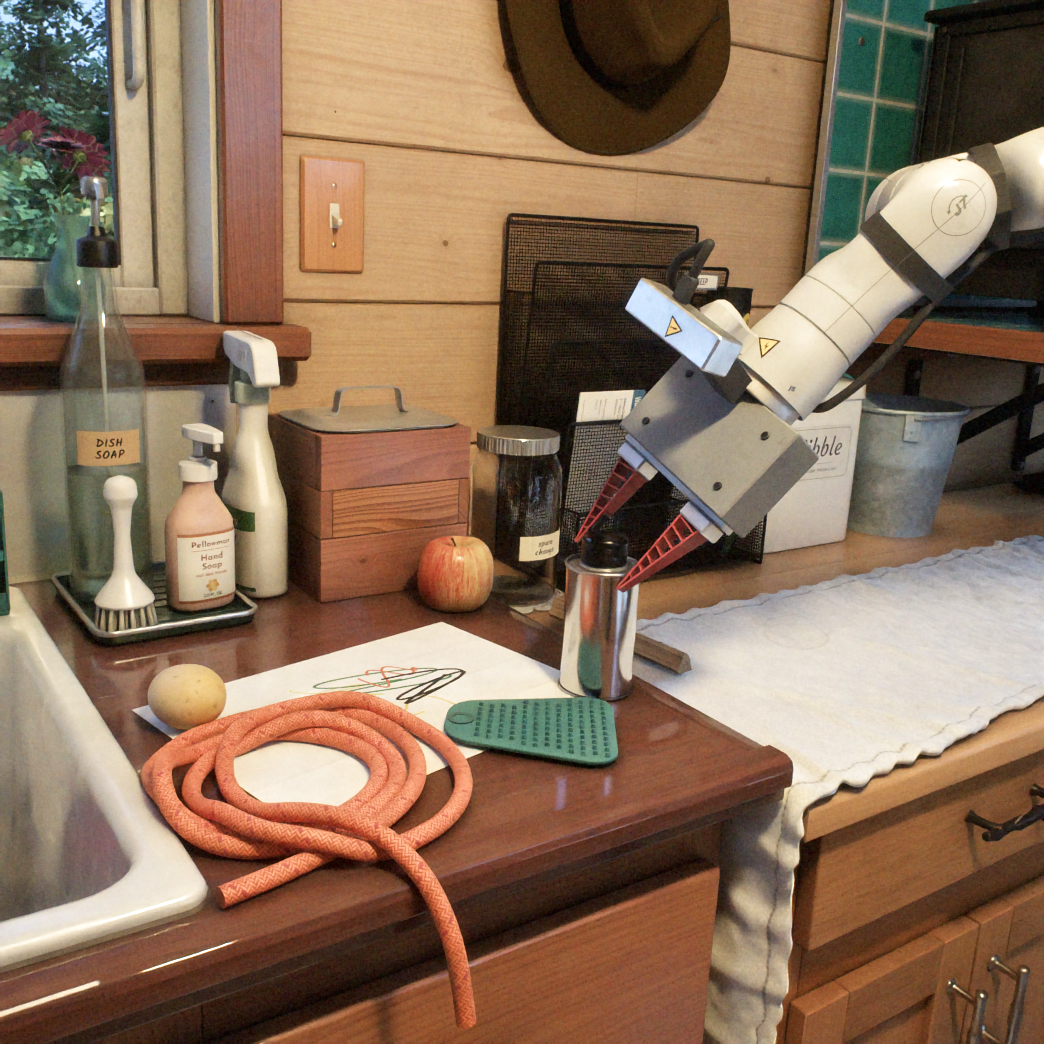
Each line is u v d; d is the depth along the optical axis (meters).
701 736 0.777
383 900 0.577
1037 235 0.831
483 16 1.175
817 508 1.438
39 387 0.994
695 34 1.195
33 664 0.824
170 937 0.529
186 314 1.154
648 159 1.343
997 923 0.991
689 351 0.695
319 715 0.729
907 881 0.885
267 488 0.998
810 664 1.021
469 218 1.221
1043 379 1.952
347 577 1.024
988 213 0.735
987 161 0.770
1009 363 1.881
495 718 0.771
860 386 0.793
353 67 1.107
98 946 0.519
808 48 1.452
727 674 0.981
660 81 1.308
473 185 1.215
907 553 1.442
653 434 0.817
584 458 1.206
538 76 1.208
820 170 1.471
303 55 1.075
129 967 0.507
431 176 1.183
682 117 1.327
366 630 0.951
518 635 0.958
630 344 1.374
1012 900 1.011
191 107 1.081
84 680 0.819
